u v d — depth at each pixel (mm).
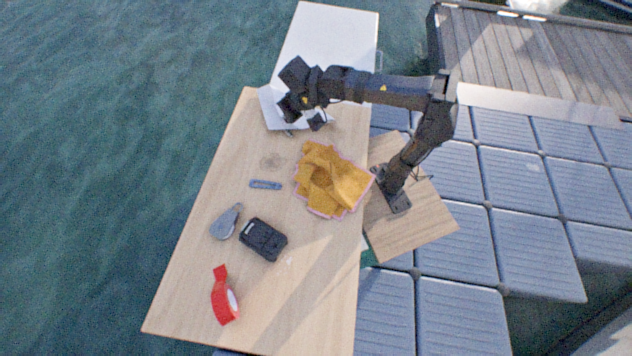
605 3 3707
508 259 1397
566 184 1660
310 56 1280
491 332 1219
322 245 656
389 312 1234
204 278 602
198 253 628
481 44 2353
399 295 1273
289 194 720
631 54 2431
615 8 3678
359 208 712
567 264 1404
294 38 1342
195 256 624
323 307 588
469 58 2241
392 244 747
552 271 1378
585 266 1567
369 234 758
